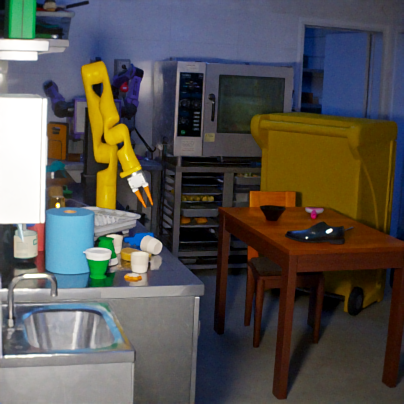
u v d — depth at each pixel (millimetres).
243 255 6379
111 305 2500
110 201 3545
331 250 3694
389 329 3970
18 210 1843
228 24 6481
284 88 5887
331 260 3720
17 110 1799
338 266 3737
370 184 5120
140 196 3193
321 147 5119
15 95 1952
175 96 5668
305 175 5221
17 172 1826
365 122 5014
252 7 6518
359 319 5109
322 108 7952
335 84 7690
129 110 5477
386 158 5259
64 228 2578
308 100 8440
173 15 6332
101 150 3504
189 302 2577
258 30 6566
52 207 2833
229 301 5402
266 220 4325
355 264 3763
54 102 5367
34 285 2455
